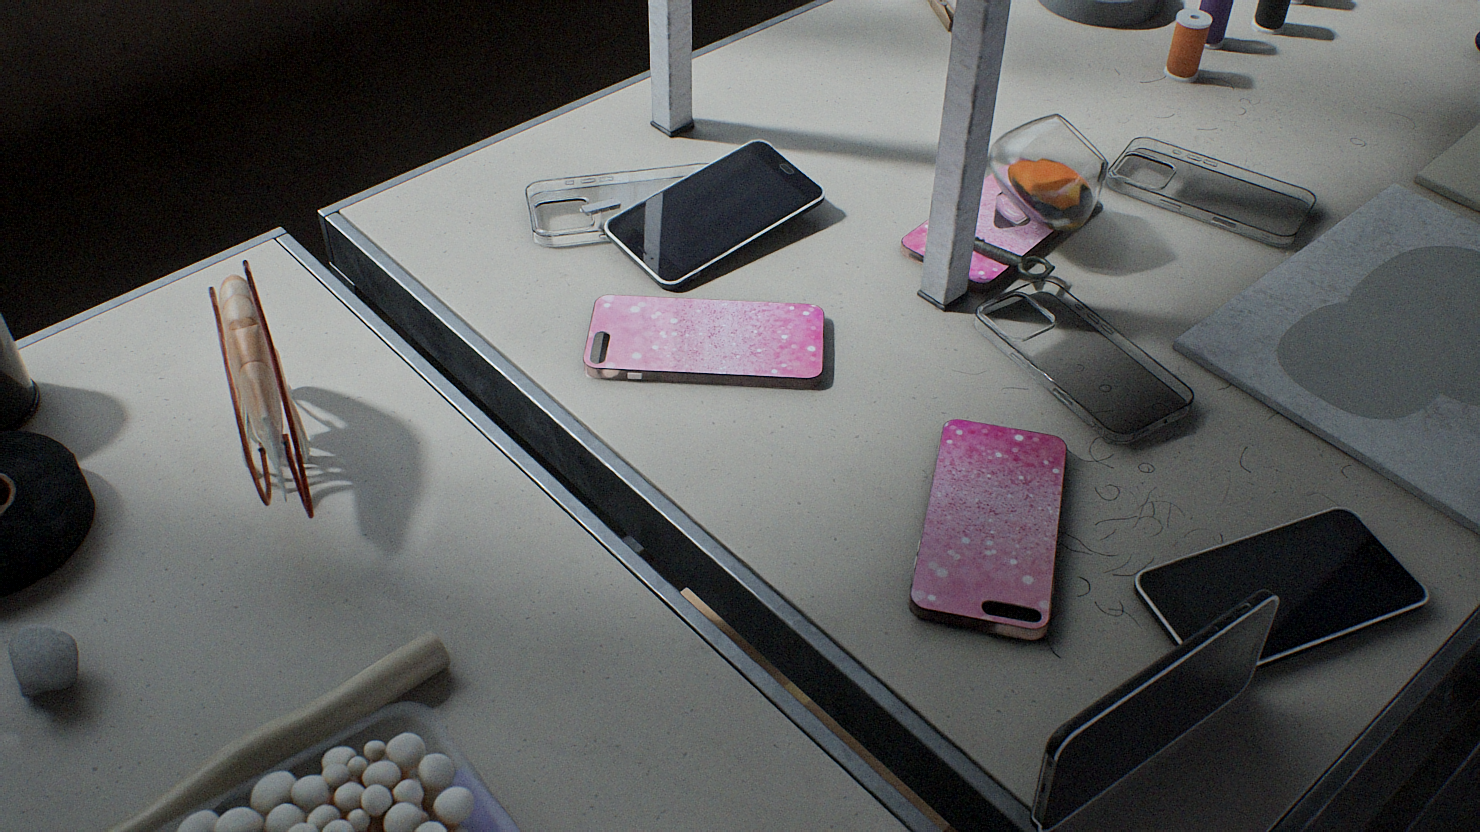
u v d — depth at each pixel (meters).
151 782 0.718
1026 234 1.057
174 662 0.773
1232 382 0.951
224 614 0.798
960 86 0.890
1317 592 0.809
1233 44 1.295
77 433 0.902
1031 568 0.818
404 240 1.057
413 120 1.802
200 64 1.561
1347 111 1.213
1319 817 0.725
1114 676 0.776
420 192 1.102
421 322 1.022
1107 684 0.772
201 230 1.676
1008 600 0.801
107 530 0.843
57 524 0.811
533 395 0.935
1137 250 1.061
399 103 1.773
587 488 0.929
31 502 0.824
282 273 1.026
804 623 0.801
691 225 1.047
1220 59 1.274
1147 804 0.718
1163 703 0.701
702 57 1.260
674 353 0.952
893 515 0.861
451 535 0.844
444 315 0.994
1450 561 0.840
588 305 1.004
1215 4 1.258
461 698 0.760
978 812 0.733
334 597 0.809
